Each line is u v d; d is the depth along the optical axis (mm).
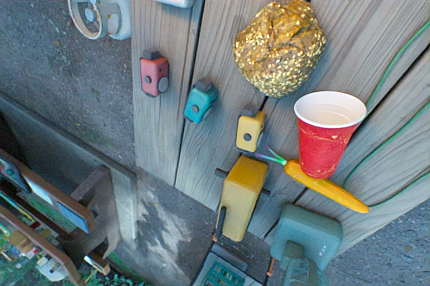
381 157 309
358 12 238
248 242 2042
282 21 252
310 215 404
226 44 323
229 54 330
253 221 524
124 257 4420
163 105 452
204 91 348
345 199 335
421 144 278
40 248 2110
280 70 270
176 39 357
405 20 225
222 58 338
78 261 2622
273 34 258
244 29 294
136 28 380
